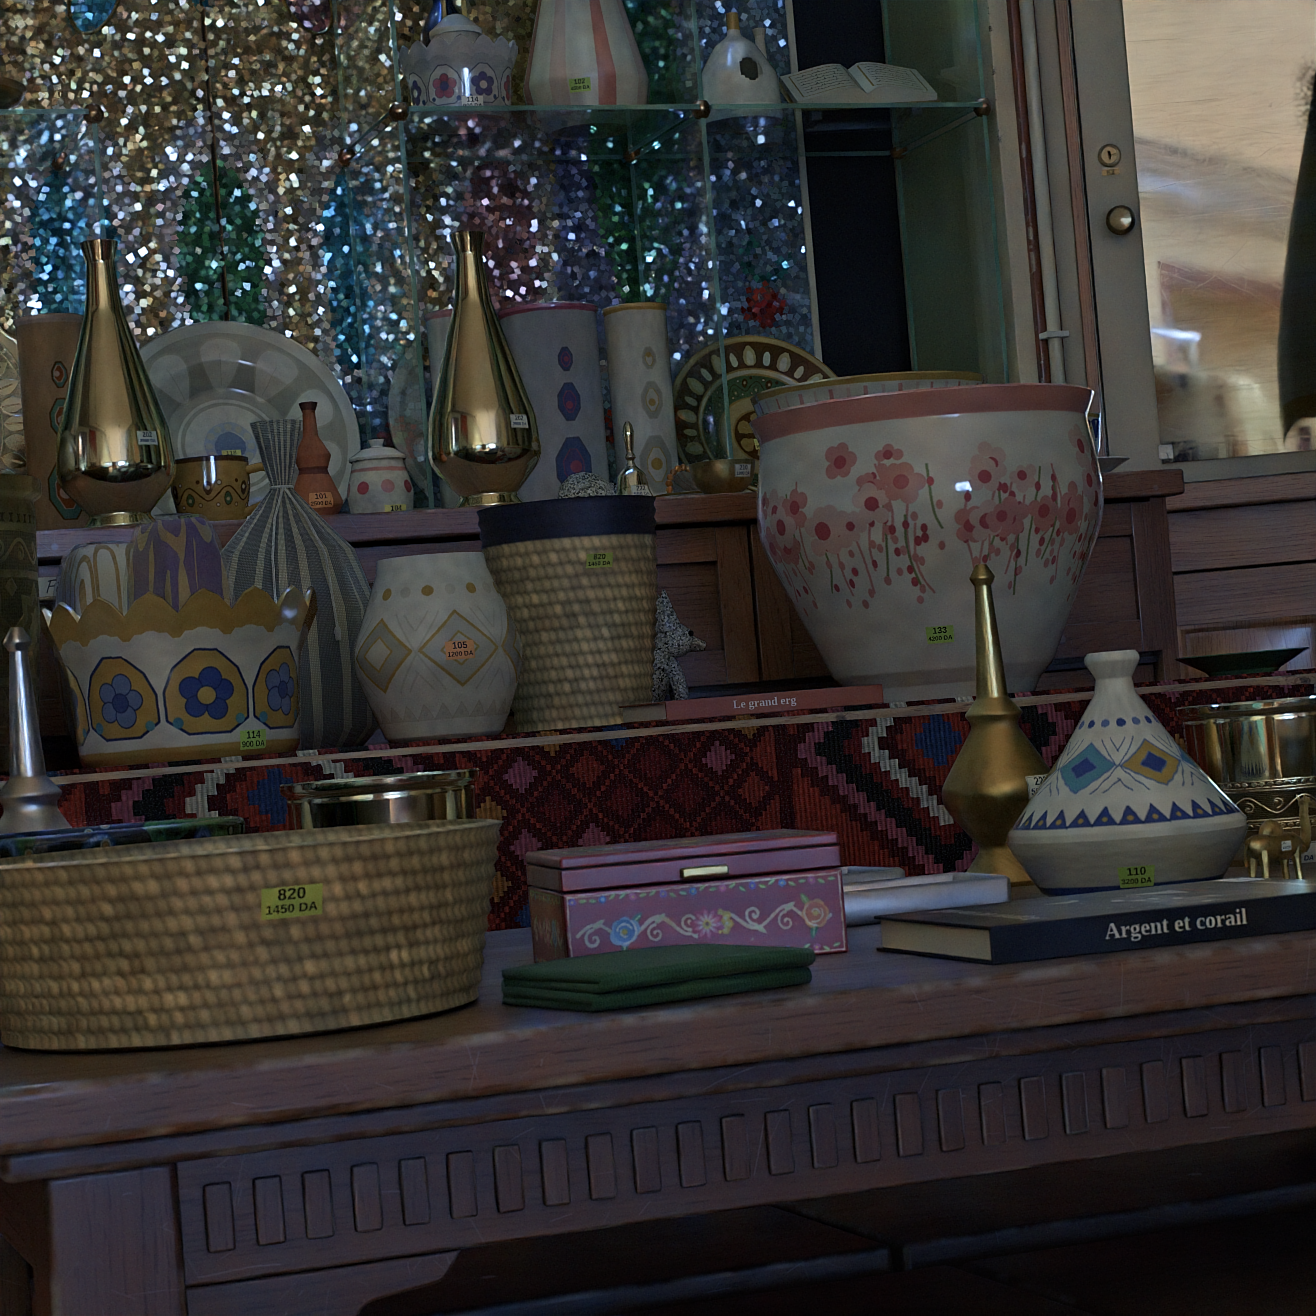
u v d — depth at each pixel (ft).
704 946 4.128
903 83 11.453
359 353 11.385
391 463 10.020
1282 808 5.678
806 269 12.022
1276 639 11.281
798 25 12.140
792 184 12.015
